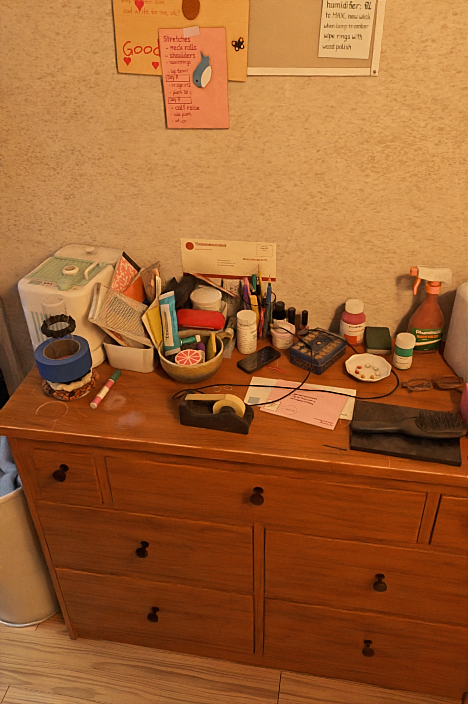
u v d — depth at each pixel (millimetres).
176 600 1575
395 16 1166
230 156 1373
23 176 1492
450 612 1402
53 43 1304
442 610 1404
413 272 1370
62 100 1370
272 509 1313
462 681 1549
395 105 1253
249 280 1544
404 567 1343
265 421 1287
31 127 1418
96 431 1274
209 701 1637
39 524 1497
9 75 1359
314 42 1207
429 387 1338
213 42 1235
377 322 1547
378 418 1268
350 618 1485
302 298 1546
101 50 1295
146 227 1511
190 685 1673
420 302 1494
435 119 1255
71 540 1507
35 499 1446
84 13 1260
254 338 1476
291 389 1369
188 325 1429
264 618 1552
